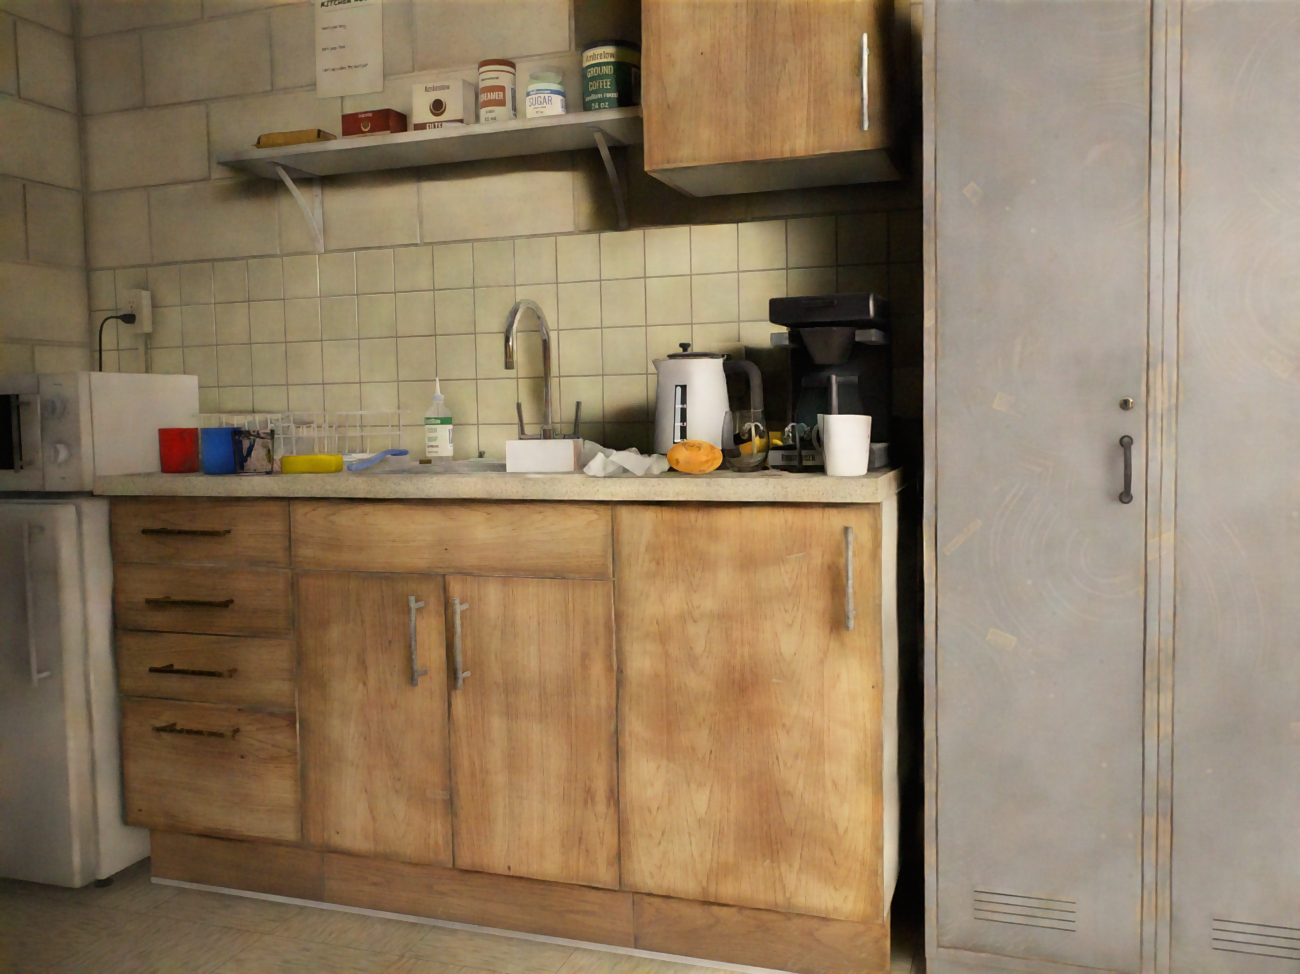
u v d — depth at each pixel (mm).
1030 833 1869
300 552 2173
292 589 2190
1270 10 1672
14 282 2795
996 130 1810
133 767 2349
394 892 2234
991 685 1873
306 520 2164
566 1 2510
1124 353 1770
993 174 1816
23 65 2816
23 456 2404
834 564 1831
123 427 2455
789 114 2062
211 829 2293
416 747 2118
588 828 2011
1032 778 1862
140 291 2911
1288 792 1737
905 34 2179
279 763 2225
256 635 2222
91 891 2396
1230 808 1766
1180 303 1739
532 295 2586
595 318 2539
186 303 2910
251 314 2846
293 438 2407
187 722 2294
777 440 2167
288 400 2828
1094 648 1816
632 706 1966
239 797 2264
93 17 2945
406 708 2119
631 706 1967
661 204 2469
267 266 2820
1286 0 1664
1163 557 1772
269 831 2245
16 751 2336
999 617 1861
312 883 2299
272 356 2833
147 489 2238
